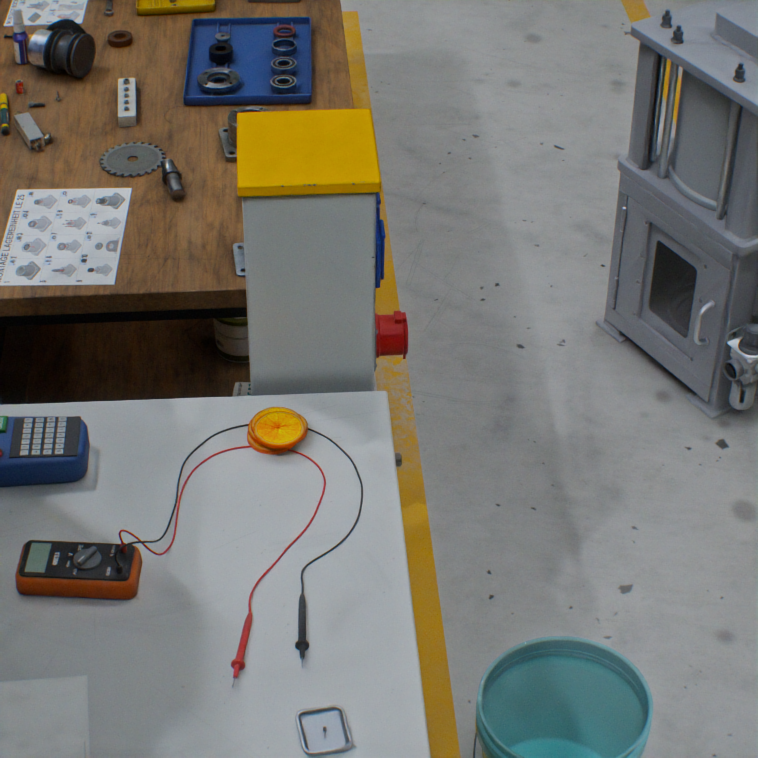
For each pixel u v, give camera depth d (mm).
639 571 3496
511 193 4639
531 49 5316
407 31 5404
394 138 4866
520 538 3574
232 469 2440
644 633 3357
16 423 2437
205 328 3772
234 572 2276
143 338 3741
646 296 3967
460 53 5287
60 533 2331
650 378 4003
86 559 2230
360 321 2530
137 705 2088
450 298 4250
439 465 3756
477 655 3312
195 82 3295
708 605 3417
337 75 3327
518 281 4311
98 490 2401
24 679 2118
